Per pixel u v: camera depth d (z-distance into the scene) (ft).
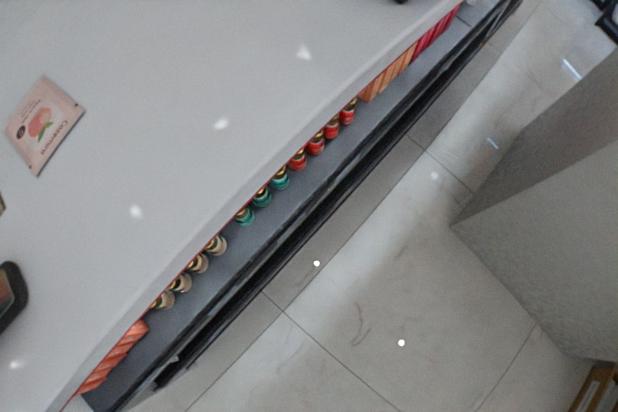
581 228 1.830
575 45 4.550
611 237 1.606
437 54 2.015
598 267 1.872
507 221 2.563
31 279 0.519
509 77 4.195
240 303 2.402
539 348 3.202
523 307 3.324
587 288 2.119
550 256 2.335
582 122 1.853
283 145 0.604
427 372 3.165
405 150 3.818
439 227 3.582
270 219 1.701
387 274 3.442
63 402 0.516
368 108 1.881
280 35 0.667
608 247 1.677
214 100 0.621
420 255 3.498
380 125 1.798
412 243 3.531
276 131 0.603
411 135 3.873
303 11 0.690
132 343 1.456
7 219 0.550
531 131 3.287
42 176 0.577
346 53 0.656
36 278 0.520
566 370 3.108
